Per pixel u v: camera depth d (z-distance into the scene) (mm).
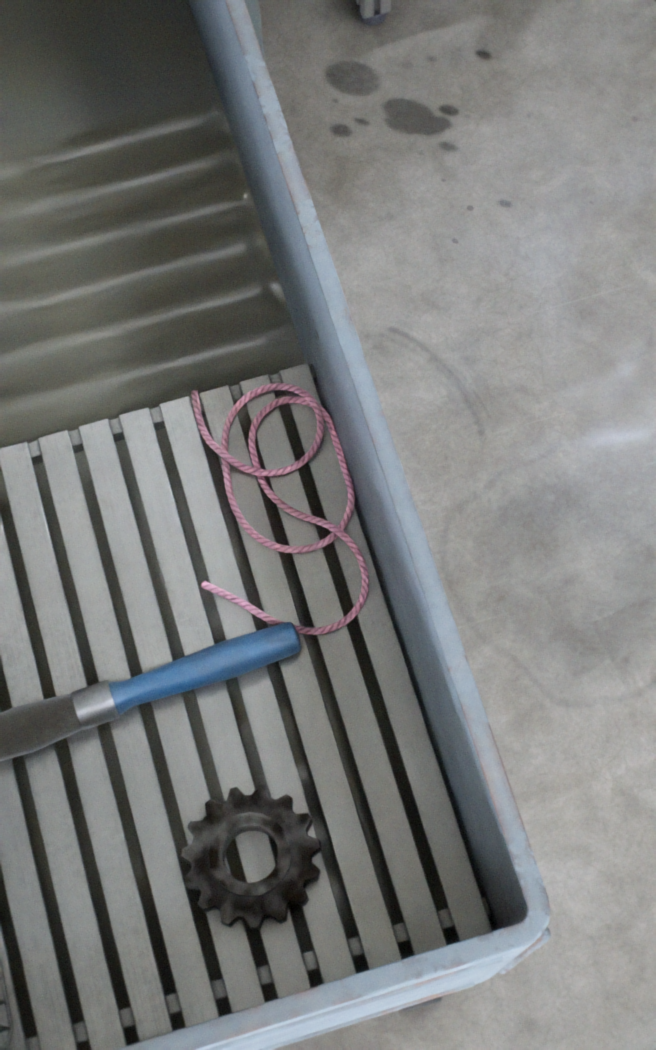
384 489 925
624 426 1933
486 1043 1686
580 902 1735
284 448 1105
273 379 1128
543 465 1917
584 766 1788
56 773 1028
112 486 1098
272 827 987
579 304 1993
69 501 1094
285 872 977
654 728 1801
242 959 984
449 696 898
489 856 926
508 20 2147
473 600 1859
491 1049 1683
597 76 2113
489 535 1887
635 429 1932
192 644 1056
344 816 1014
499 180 2059
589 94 2103
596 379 1956
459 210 2045
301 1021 835
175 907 996
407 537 895
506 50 2130
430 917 991
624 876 1744
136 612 1065
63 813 1018
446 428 1937
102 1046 968
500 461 1920
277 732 1034
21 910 998
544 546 1881
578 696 1816
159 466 1102
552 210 2042
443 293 2003
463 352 1973
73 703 1016
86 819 1017
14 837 1014
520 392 1952
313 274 973
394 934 988
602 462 1917
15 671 1052
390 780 1022
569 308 1992
